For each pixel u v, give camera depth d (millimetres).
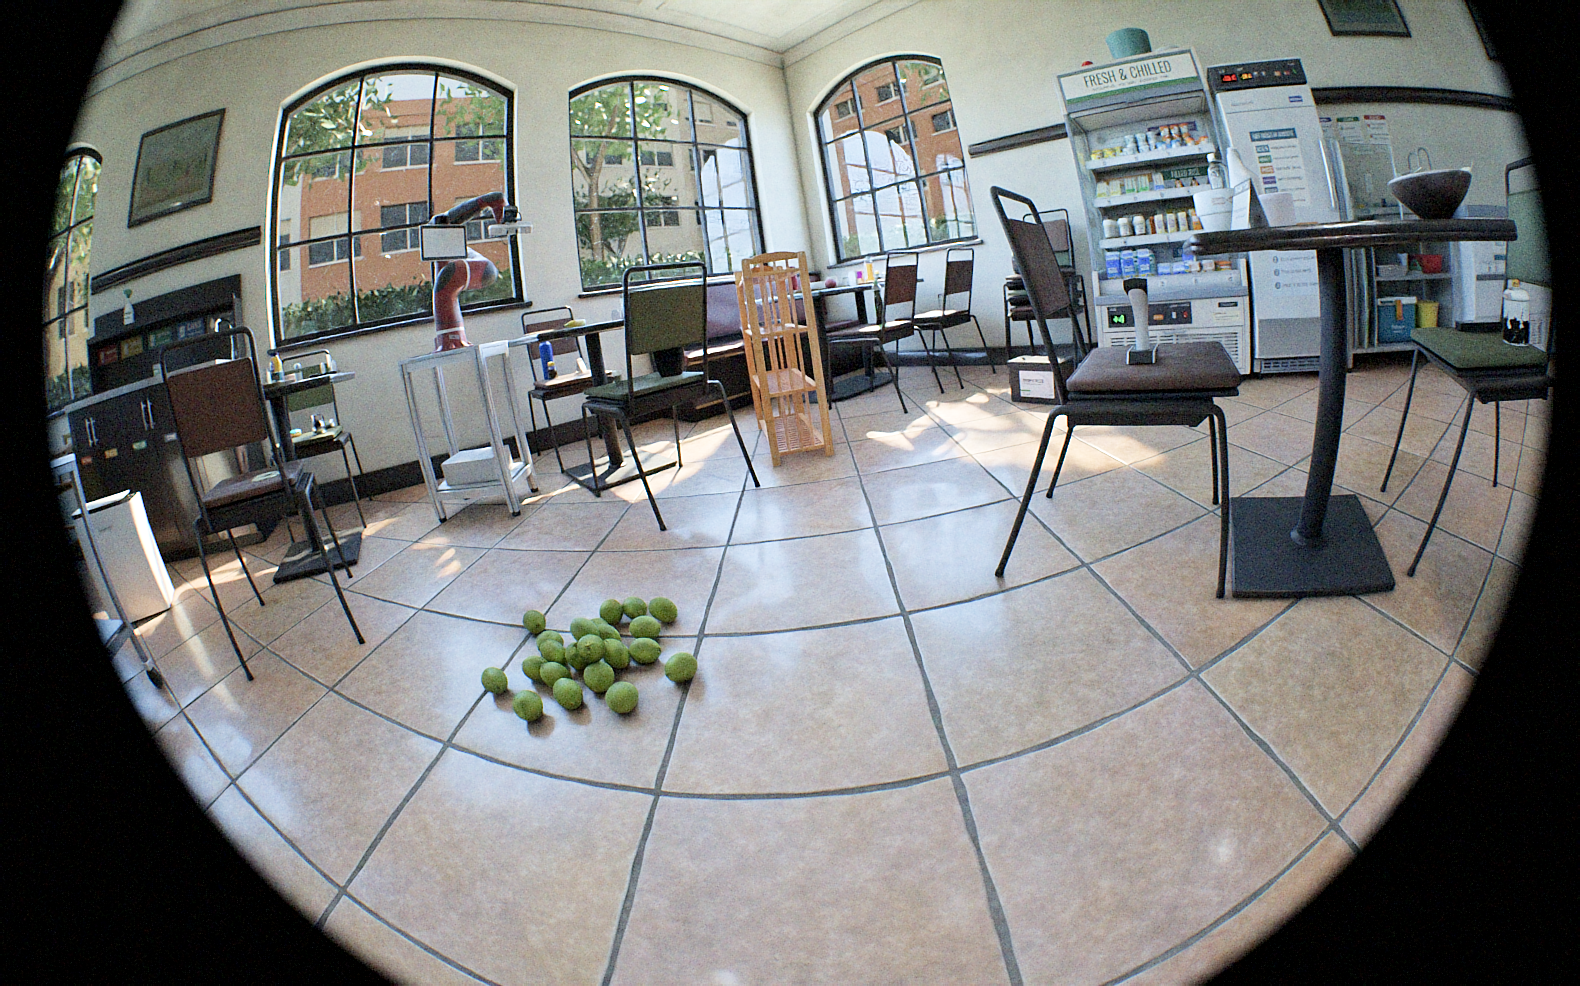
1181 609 644
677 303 1686
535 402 2791
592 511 1740
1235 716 340
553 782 475
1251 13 1538
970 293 3217
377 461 2000
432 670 703
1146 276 2213
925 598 971
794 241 4487
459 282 1695
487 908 178
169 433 704
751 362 2722
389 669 657
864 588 1061
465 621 932
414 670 684
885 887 298
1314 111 1145
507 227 1769
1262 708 316
